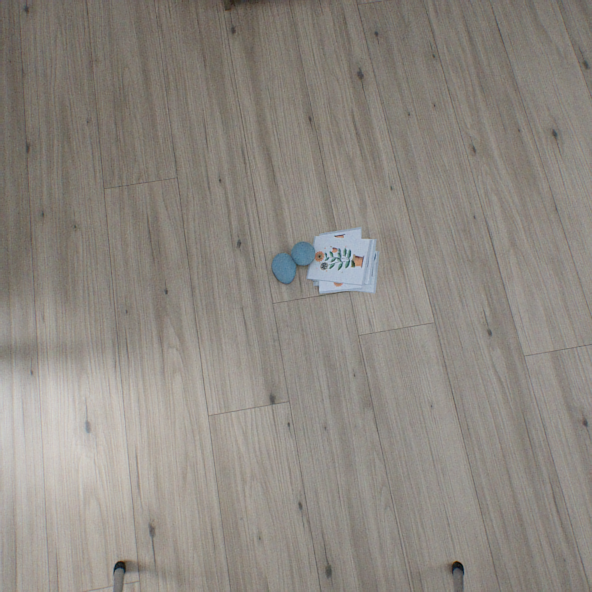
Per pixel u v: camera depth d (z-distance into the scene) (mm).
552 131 1300
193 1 1388
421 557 1059
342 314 1181
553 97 1324
